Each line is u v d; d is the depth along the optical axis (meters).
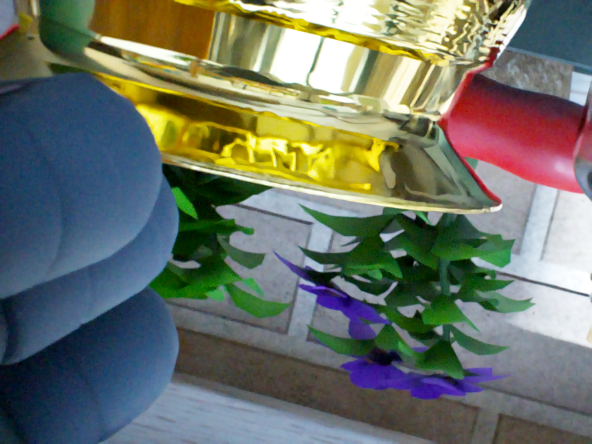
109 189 0.075
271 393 0.629
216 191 0.455
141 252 0.095
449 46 0.191
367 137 0.188
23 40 0.192
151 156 0.078
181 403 0.564
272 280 0.623
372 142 0.188
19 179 0.070
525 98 0.283
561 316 0.610
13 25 0.198
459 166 0.207
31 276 0.073
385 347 0.447
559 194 0.604
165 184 0.098
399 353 0.464
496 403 0.617
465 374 0.443
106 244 0.077
